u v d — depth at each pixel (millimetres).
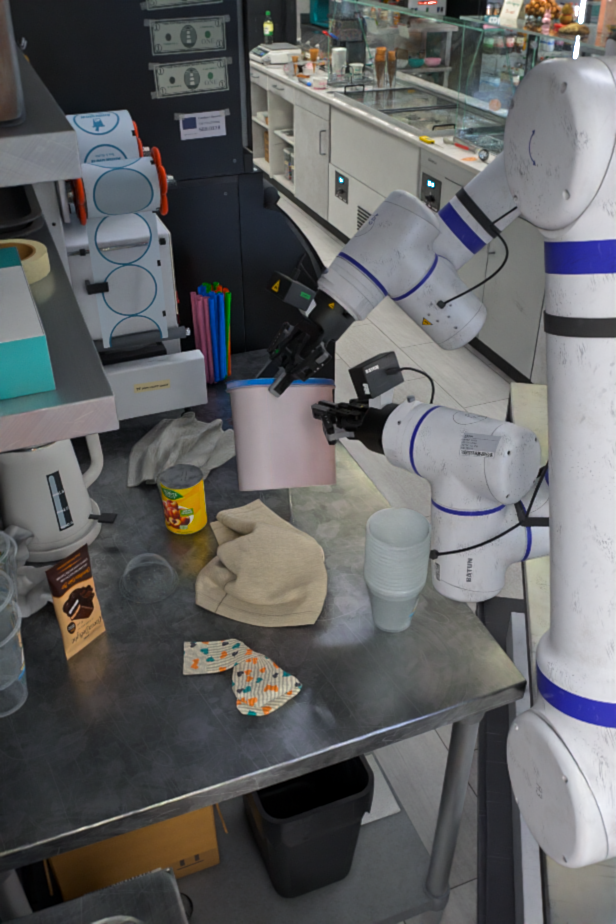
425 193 4024
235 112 1784
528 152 675
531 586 1359
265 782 1096
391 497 3023
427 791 2025
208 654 1242
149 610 1325
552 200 654
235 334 2075
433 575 1131
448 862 1496
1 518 1484
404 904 1553
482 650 1254
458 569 1086
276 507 1548
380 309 4392
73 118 1543
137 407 1716
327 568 1408
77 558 1182
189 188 1836
